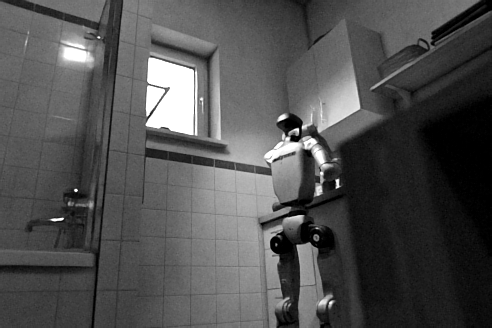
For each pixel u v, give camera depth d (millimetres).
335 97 2336
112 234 1166
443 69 2004
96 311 1074
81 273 1097
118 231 1178
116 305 1106
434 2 2183
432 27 2172
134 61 1408
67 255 1087
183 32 2551
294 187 1740
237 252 2205
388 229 323
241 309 2102
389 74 2127
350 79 2242
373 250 336
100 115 1288
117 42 1412
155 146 2168
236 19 2857
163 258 1973
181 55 2684
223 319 2030
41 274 1044
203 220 2161
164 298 1909
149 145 2151
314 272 1883
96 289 1096
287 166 1790
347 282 1685
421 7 2258
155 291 1898
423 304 283
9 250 1020
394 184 323
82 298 1077
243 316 2095
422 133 310
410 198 306
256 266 2240
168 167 2157
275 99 2793
